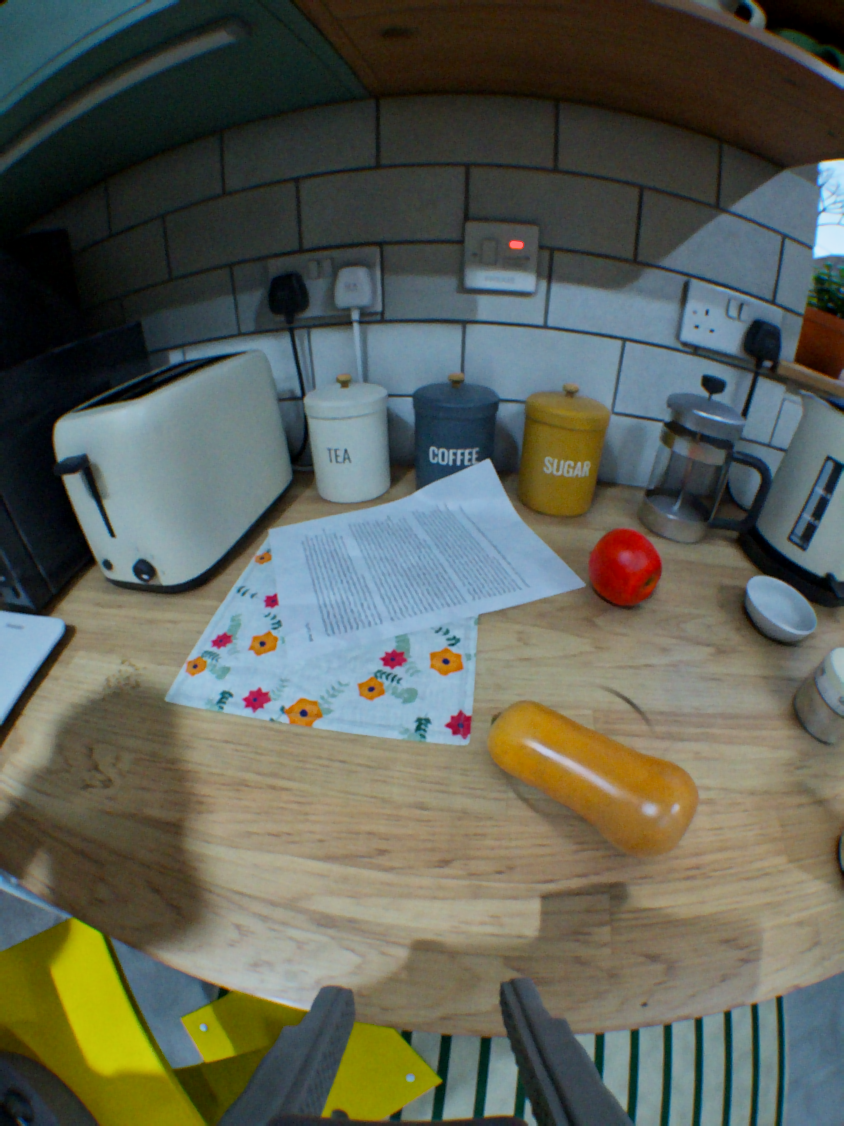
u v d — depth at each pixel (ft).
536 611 1.226
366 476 1.632
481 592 1.280
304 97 0.768
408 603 1.242
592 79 0.587
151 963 2.446
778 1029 1.782
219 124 0.832
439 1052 2.157
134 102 0.464
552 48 0.453
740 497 1.809
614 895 0.660
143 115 0.565
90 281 1.314
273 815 0.785
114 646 1.114
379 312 1.494
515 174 1.043
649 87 0.542
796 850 0.657
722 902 0.614
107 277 1.315
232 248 1.293
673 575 1.363
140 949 0.547
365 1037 2.210
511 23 0.358
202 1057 1.923
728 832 0.720
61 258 0.944
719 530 1.610
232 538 1.384
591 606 1.243
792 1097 1.200
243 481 1.389
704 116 0.601
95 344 1.168
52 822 0.700
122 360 1.342
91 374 1.200
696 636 1.148
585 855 0.724
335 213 1.203
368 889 0.687
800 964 0.474
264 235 1.261
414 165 1.060
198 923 0.607
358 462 1.579
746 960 0.516
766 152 0.656
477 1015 0.519
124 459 0.953
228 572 1.370
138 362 1.440
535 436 1.471
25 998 0.488
